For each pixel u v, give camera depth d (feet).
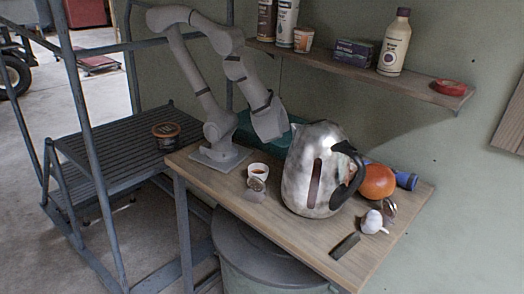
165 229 6.654
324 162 2.585
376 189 2.949
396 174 3.356
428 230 3.664
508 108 2.741
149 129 4.901
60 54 2.939
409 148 3.470
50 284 5.475
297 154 2.671
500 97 2.787
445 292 3.803
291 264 3.225
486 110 2.888
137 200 7.321
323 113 4.026
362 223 2.751
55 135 9.378
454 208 3.384
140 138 4.671
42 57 14.843
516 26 2.555
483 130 2.959
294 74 4.102
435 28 2.919
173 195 6.792
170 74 5.887
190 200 6.648
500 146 2.878
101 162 4.132
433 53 3.001
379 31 3.244
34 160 5.431
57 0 2.659
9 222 6.549
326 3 3.499
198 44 5.095
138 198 7.378
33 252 5.987
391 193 3.037
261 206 2.995
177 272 5.282
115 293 4.843
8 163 8.151
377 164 3.092
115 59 15.239
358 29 3.374
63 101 11.235
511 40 2.605
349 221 2.904
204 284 4.988
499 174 3.001
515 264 3.189
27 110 10.531
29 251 6.000
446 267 3.682
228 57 2.983
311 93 4.037
